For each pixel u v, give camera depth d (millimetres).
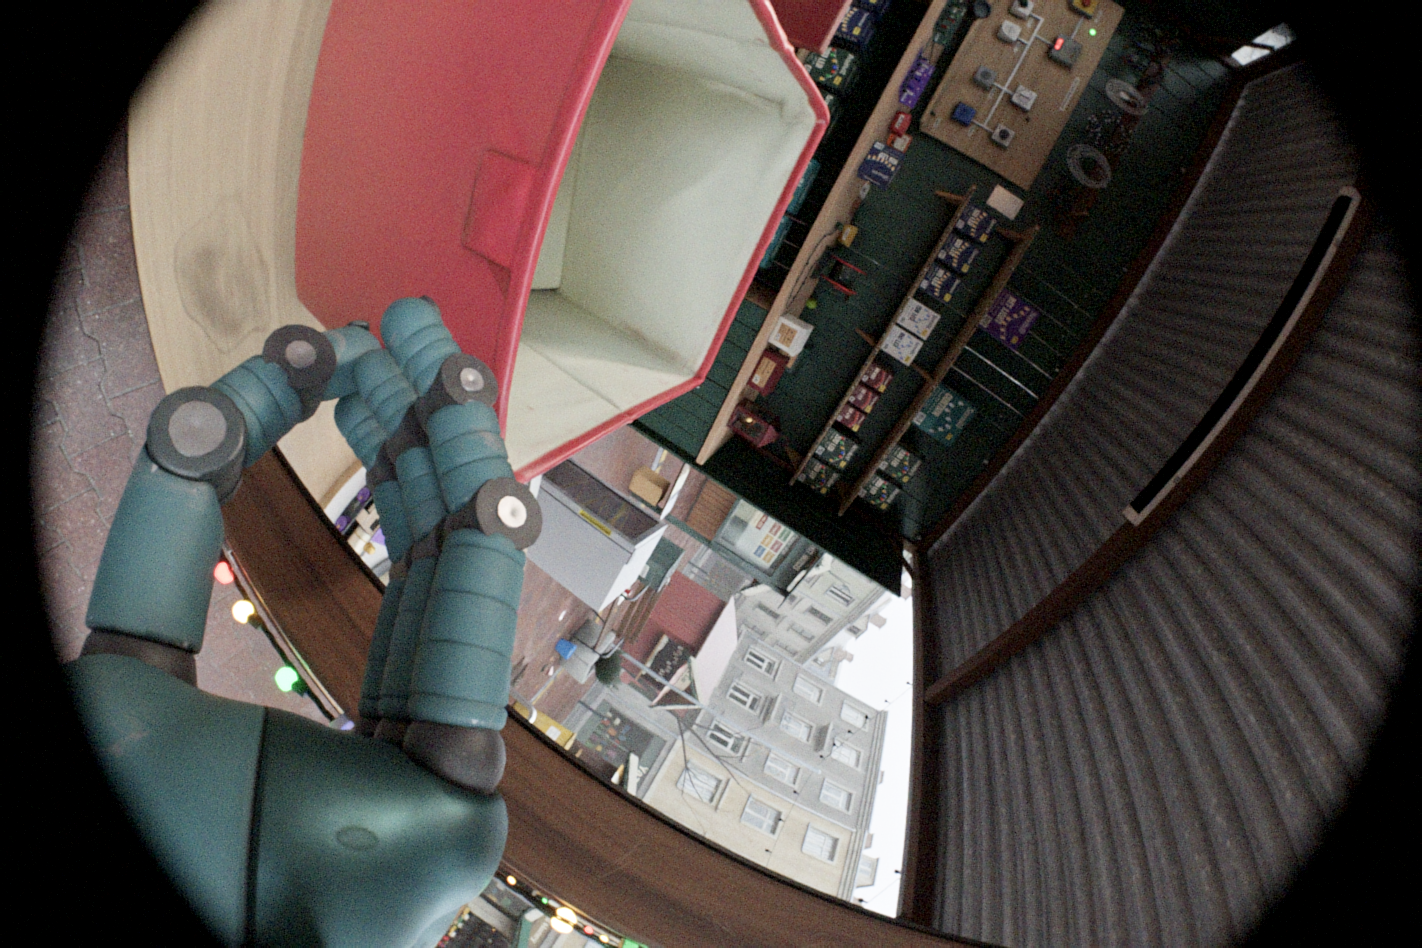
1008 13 1136
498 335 158
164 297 136
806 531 2119
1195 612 699
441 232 150
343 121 149
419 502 92
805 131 300
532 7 98
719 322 400
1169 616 775
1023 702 1113
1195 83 918
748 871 170
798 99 262
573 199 398
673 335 420
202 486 50
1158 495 888
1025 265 1650
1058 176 1419
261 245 188
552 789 168
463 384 88
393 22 115
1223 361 888
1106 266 1488
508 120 120
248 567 159
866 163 1394
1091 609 1075
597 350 373
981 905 714
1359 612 299
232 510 172
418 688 58
